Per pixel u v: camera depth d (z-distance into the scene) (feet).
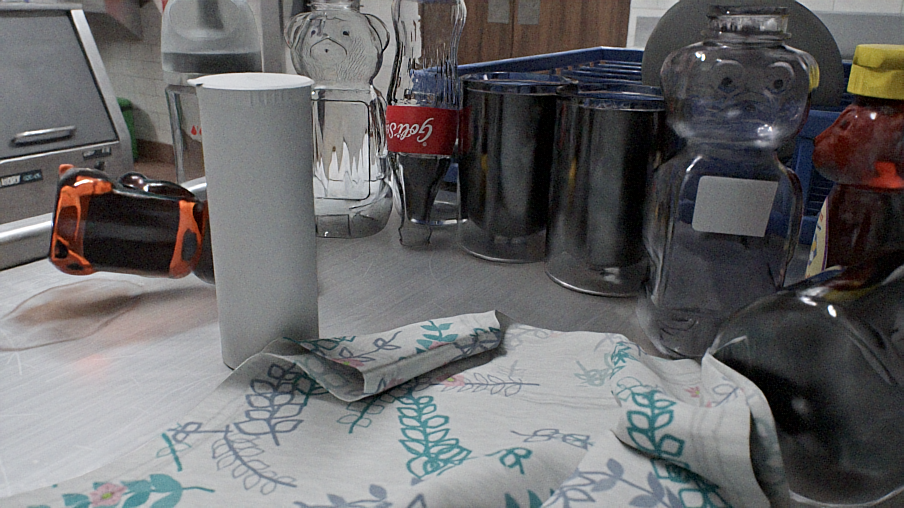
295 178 1.103
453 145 1.728
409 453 0.972
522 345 1.282
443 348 1.168
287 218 1.110
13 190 7.149
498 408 1.081
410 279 1.580
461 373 1.177
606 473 0.856
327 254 1.714
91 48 7.937
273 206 1.092
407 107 1.660
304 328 1.188
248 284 1.125
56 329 1.315
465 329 1.216
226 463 0.942
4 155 7.045
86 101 7.812
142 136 15.332
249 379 1.107
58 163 7.472
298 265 1.147
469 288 1.540
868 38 7.078
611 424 1.047
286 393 1.106
